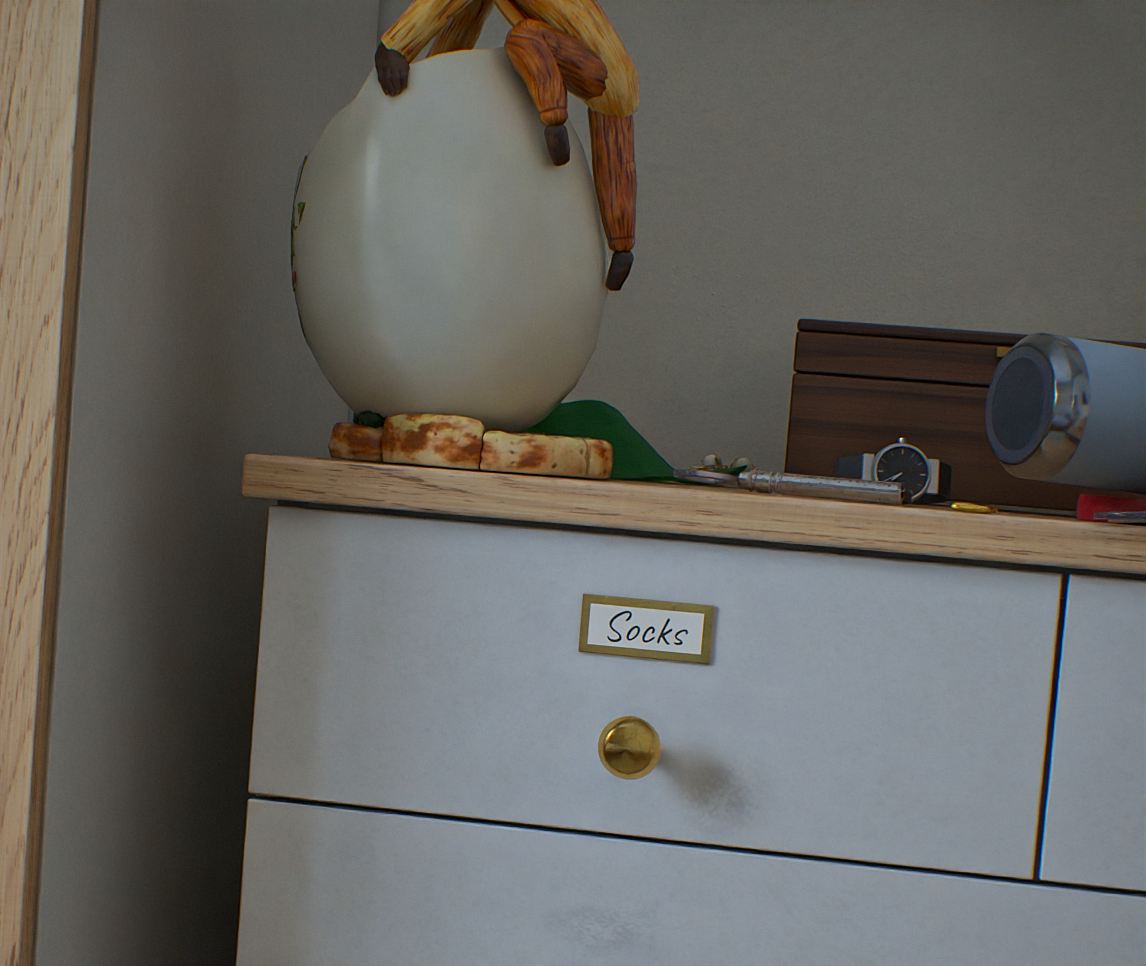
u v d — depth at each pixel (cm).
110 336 141.3
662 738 140.7
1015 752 136.6
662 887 141.2
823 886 139.3
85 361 138.0
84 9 133.4
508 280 142.5
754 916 140.2
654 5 186.4
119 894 151.7
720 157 186.1
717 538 141.3
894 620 137.5
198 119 152.0
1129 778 135.4
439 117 141.5
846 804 138.7
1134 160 179.7
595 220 147.0
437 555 142.8
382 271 142.5
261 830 146.1
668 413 188.1
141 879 155.3
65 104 133.8
